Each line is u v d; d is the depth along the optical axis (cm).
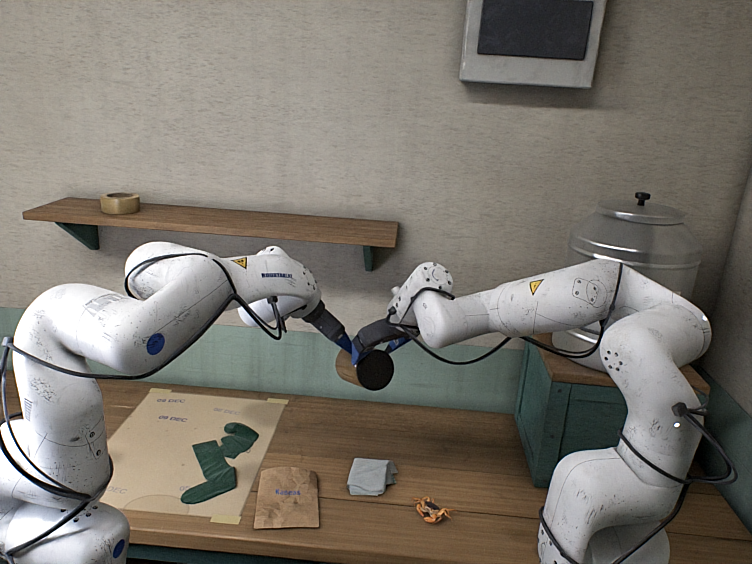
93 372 183.6
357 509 134.6
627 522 78.0
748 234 150.3
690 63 145.8
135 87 156.6
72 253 172.2
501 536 129.3
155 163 162.4
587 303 80.8
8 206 169.2
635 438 76.8
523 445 160.9
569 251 141.9
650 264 128.0
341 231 148.4
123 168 163.5
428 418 172.4
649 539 79.8
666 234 129.6
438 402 178.6
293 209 163.7
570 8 135.6
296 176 160.8
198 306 75.7
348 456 153.0
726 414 153.3
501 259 164.0
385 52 149.7
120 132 160.5
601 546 81.1
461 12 145.7
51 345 72.2
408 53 149.4
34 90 158.7
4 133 162.8
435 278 105.8
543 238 161.4
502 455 157.4
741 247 152.9
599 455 79.3
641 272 128.8
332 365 177.3
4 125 162.1
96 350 69.7
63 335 71.9
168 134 159.8
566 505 78.7
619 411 138.6
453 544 126.2
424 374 176.1
